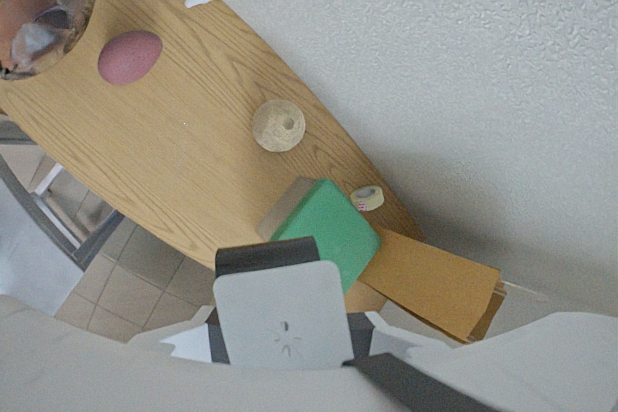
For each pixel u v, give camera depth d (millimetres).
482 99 174
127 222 916
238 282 62
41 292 222
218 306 59
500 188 253
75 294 772
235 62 269
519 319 364
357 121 344
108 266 879
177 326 59
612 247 153
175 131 250
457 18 124
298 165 354
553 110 126
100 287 858
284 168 343
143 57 172
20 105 122
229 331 58
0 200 164
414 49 176
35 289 214
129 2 167
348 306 483
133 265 957
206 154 278
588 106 97
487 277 259
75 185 734
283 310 62
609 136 95
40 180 615
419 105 237
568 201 176
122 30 176
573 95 102
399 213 509
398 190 465
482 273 266
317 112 352
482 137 211
